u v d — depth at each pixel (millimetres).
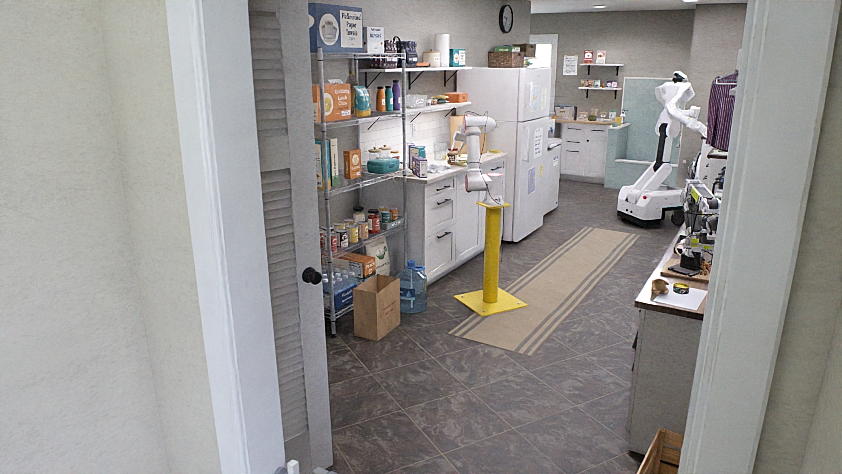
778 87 655
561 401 3117
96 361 1423
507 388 3245
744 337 742
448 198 4627
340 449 2734
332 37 3501
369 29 3847
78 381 1389
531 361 3535
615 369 3435
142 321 1521
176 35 1158
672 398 2545
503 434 2843
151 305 1484
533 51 6624
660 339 2509
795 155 660
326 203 3579
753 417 756
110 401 1471
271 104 2045
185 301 1398
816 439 673
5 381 1241
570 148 8574
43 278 1284
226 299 1305
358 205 4629
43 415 1325
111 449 1492
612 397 3148
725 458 793
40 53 1206
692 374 2472
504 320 4081
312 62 3938
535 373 3399
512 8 6547
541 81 5611
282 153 2105
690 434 826
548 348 3692
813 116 641
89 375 1412
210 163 1212
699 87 7226
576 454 2692
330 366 3481
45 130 1241
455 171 4607
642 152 8540
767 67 657
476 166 4094
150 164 1337
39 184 1247
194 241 1291
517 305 4298
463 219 4931
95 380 1428
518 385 3274
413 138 5157
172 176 1304
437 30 5247
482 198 5175
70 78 1269
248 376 1386
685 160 7521
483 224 5277
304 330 2341
